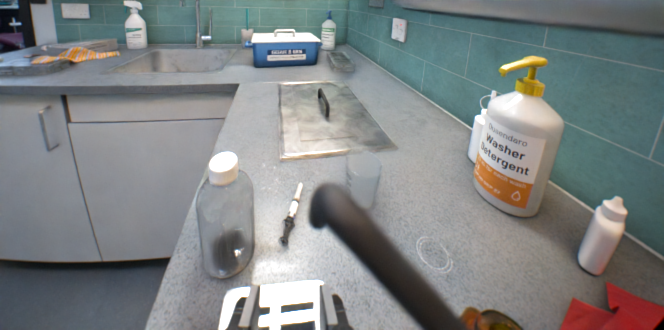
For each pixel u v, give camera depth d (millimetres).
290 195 317
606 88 278
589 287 191
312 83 739
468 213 290
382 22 943
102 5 1140
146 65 1005
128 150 718
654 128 229
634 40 252
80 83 658
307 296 178
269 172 360
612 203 203
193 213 280
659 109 226
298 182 342
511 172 280
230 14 1272
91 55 923
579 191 298
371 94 679
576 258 222
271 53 895
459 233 263
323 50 1235
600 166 277
